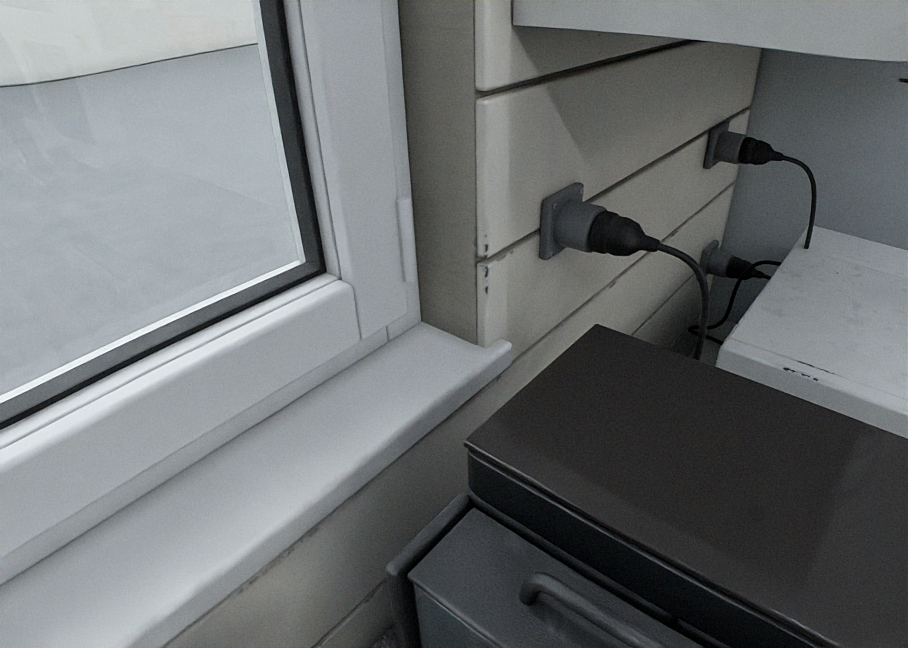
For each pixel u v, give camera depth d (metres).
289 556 0.443
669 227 0.891
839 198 1.009
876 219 0.983
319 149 0.441
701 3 0.347
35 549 0.365
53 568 0.368
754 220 1.127
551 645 0.299
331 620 0.519
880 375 0.619
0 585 0.359
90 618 0.338
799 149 1.018
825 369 0.632
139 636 0.333
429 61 0.463
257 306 0.459
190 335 0.425
